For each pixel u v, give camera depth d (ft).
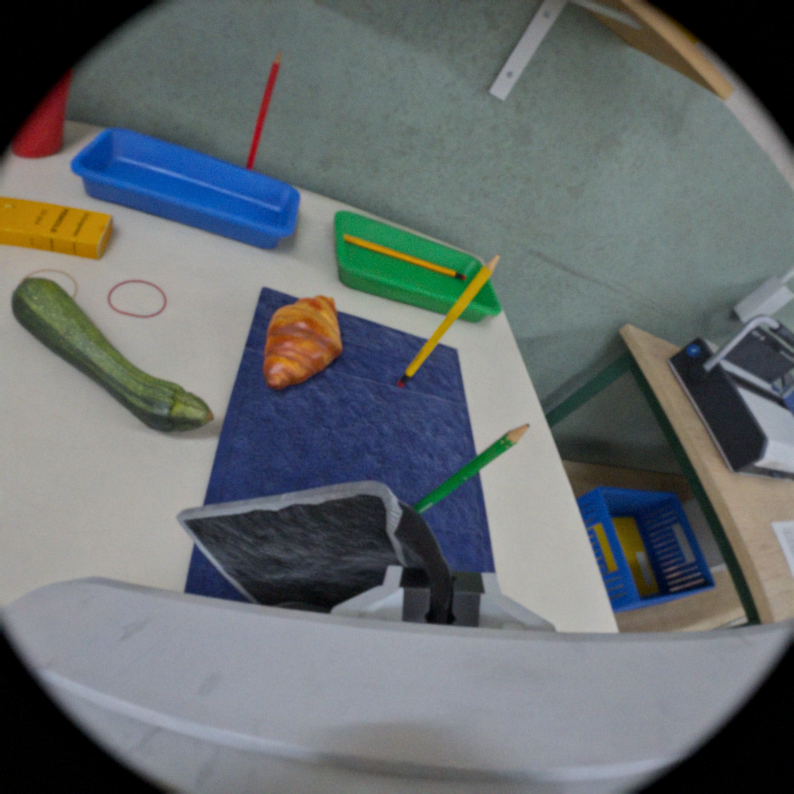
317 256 1.518
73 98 1.323
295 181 1.798
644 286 2.583
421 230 2.087
